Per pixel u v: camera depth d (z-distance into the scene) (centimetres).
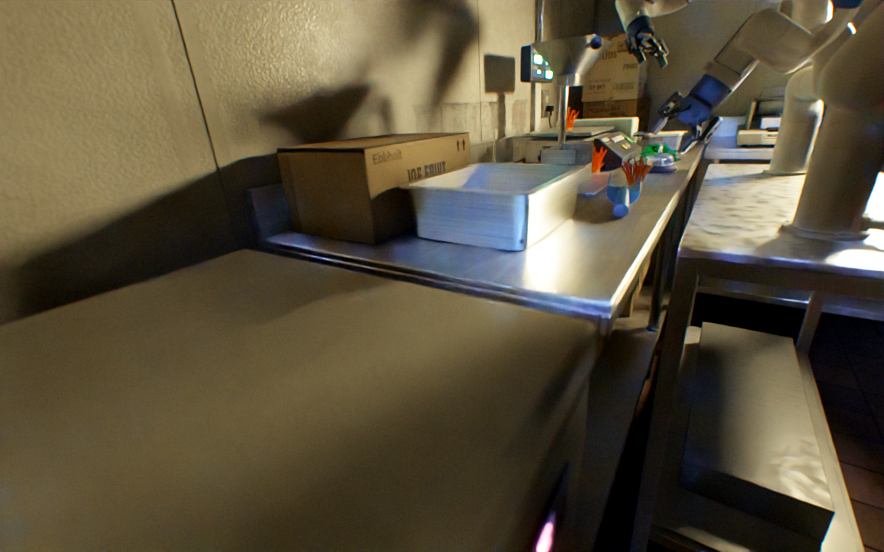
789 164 132.4
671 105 103.6
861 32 61.7
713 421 118.5
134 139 64.8
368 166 70.3
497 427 29.9
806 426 115.2
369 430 30.3
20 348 45.0
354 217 75.4
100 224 62.9
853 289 64.7
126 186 64.8
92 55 59.3
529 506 33.3
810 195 76.4
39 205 57.1
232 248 80.9
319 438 29.9
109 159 62.6
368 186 71.2
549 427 32.6
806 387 145.2
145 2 63.4
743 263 71.6
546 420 31.8
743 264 71.4
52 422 33.3
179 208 71.7
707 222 89.4
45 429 32.6
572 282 55.1
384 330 44.2
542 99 186.9
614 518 119.3
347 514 24.0
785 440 111.0
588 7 235.0
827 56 114.8
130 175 65.0
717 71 92.6
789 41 80.8
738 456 106.8
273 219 84.6
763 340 155.6
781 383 132.4
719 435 113.6
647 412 158.7
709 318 222.4
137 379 38.1
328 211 78.5
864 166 70.4
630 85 206.7
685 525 101.0
